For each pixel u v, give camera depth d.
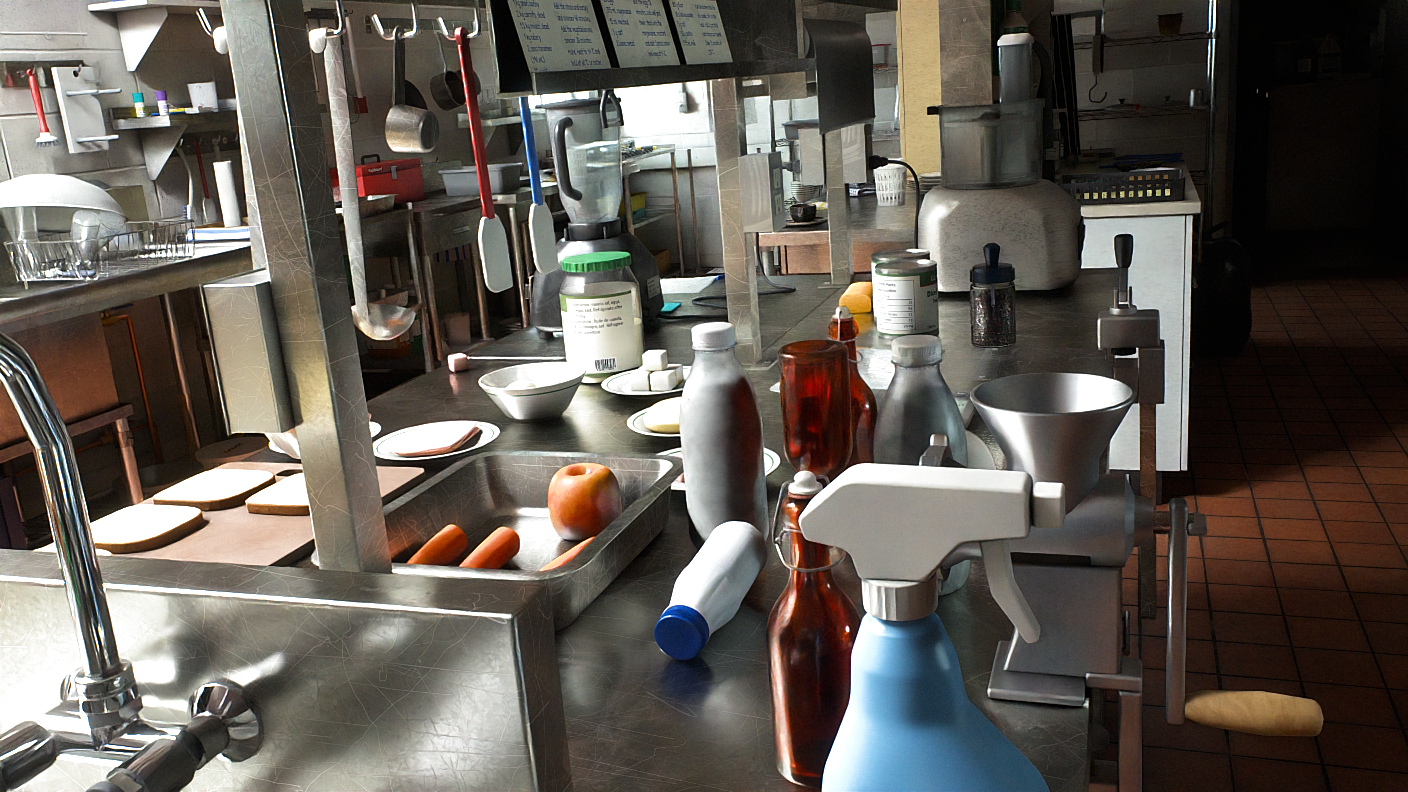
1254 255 7.516
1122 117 6.591
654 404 1.723
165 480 3.992
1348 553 3.188
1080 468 0.814
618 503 1.220
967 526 0.515
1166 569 3.178
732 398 1.117
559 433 1.617
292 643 0.713
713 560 1.007
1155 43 6.890
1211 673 2.644
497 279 1.432
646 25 1.130
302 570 0.748
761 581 1.094
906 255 2.113
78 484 0.692
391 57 5.813
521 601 0.676
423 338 5.060
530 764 0.681
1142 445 1.741
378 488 0.946
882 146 7.533
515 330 5.880
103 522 1.329
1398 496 3.541
